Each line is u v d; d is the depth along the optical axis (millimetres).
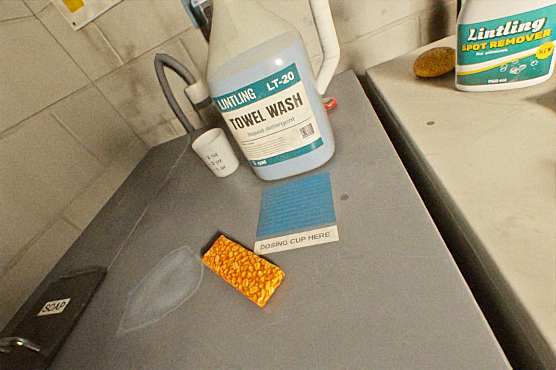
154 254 415
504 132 306
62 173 676
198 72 789
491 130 317
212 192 485
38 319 399
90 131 782
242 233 365
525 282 194
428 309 207
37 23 719
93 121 800
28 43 683
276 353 229
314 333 228
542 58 319
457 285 211
